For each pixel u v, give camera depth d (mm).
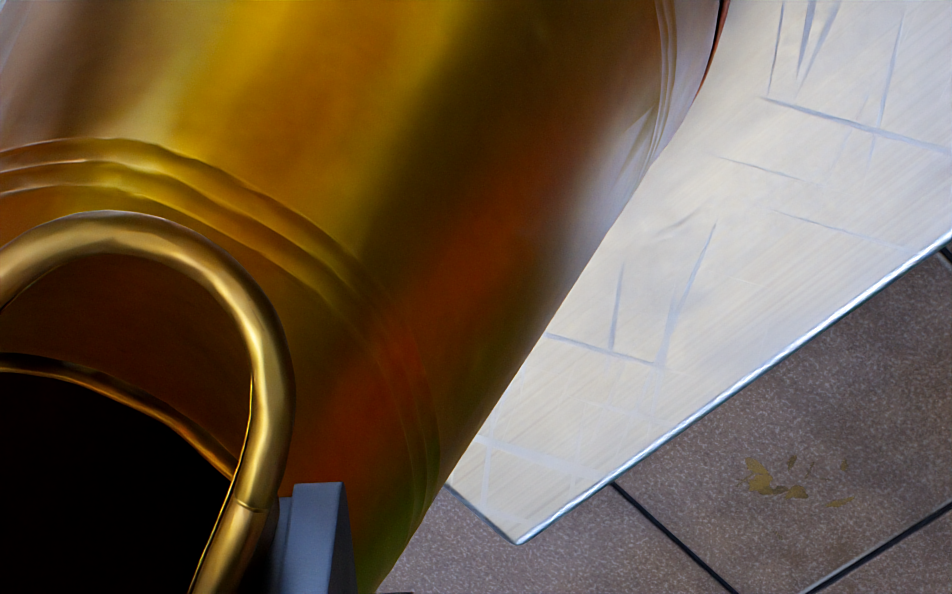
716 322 465
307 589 207
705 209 447
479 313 292
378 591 1601
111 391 237
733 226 449
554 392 483
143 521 327
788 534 1508
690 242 453
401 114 283
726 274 456
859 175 436
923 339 1387
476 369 294
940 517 1479
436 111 288
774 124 432
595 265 460
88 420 337
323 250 263
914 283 1360
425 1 296
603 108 330
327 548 213
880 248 447
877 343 1394
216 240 255
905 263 449
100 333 218
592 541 1539
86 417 337
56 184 256
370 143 277
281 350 184
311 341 256
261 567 214
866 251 448
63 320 214
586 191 328
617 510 1517
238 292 182
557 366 479
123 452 337
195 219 255
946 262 1347
